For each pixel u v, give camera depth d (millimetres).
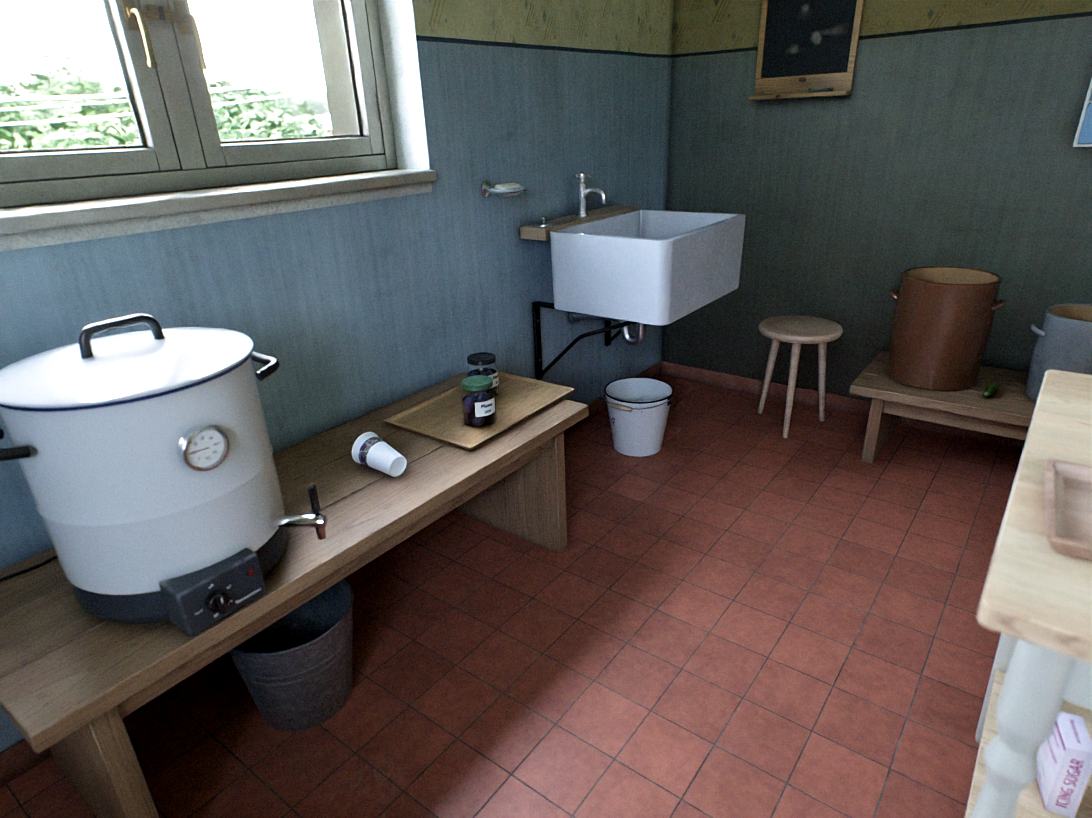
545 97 2264
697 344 3220
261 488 1181
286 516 1212
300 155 1758
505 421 1814
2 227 1186
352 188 1716
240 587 1134
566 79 2329
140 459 1007
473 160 2065
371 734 1477
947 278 2418
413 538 2156
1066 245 2276
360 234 1798
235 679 1640
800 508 2233
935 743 1409
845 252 2688
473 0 1934
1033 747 702
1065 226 2261
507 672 1623
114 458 994
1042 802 1077
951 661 1610
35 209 1268
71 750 1242
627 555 2030
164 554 1072
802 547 2037
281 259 1635
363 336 1878
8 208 1296
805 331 2588
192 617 1077
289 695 1430
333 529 1379
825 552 2010
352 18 1798
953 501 2240
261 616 1195
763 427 2803
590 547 2075
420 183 1923
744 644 1680
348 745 1454
